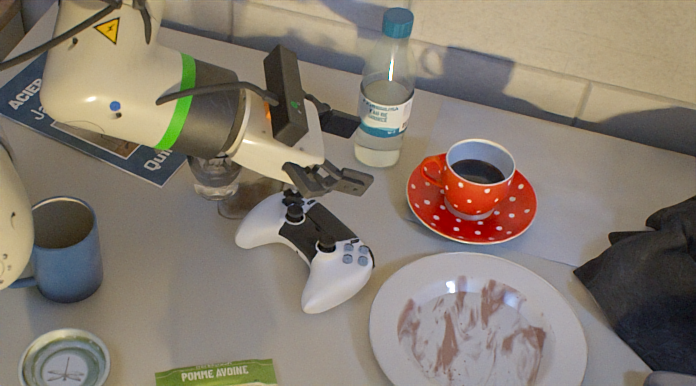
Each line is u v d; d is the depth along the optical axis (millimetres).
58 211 1060
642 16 1139
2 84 1323
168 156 1221
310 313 1046
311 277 1044
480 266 1080
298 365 1014
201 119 969
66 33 901
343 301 1054
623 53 1183
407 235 1136
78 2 933
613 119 1256
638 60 1182
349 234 1075
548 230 1139
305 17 1328
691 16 1116
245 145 1001
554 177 1198
